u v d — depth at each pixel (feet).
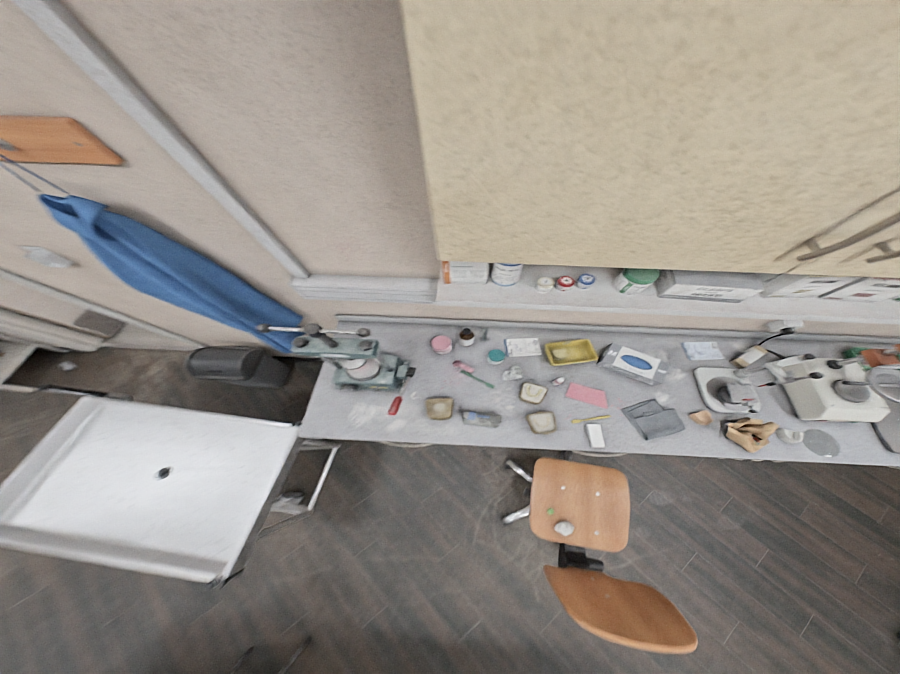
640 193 1.013
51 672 4.380
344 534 5.274
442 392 3.848
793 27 0.605
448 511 5.466
